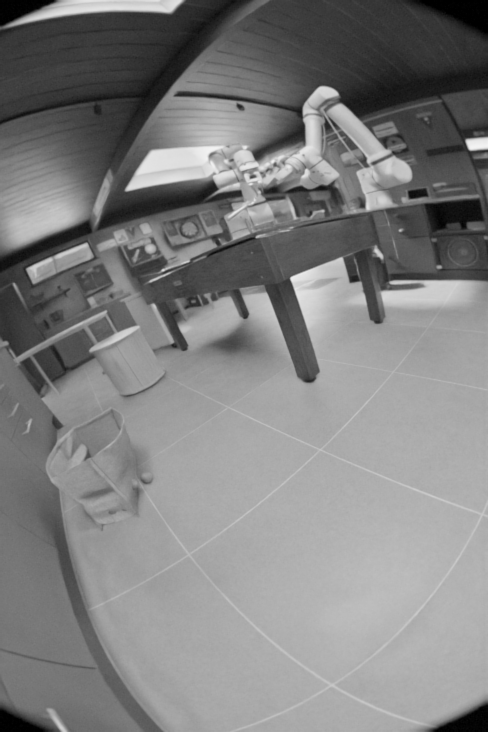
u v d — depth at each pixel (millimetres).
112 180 2215
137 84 848
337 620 353
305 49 640
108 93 841
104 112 1066
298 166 937
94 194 2664
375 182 1091
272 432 1091
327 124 2067
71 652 208
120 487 822
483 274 1721
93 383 2713
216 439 1170
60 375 3790
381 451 793
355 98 1455
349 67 848
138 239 4219
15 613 212
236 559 606
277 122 2055
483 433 647
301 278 4327
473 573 304
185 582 561
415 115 1298
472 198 1399
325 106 766
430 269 2105
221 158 1340
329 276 3780
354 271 2848
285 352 1777
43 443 1227
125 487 848
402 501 596
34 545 505
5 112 508
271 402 1298
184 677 252
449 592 296
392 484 662
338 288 2929
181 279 1578
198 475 989
